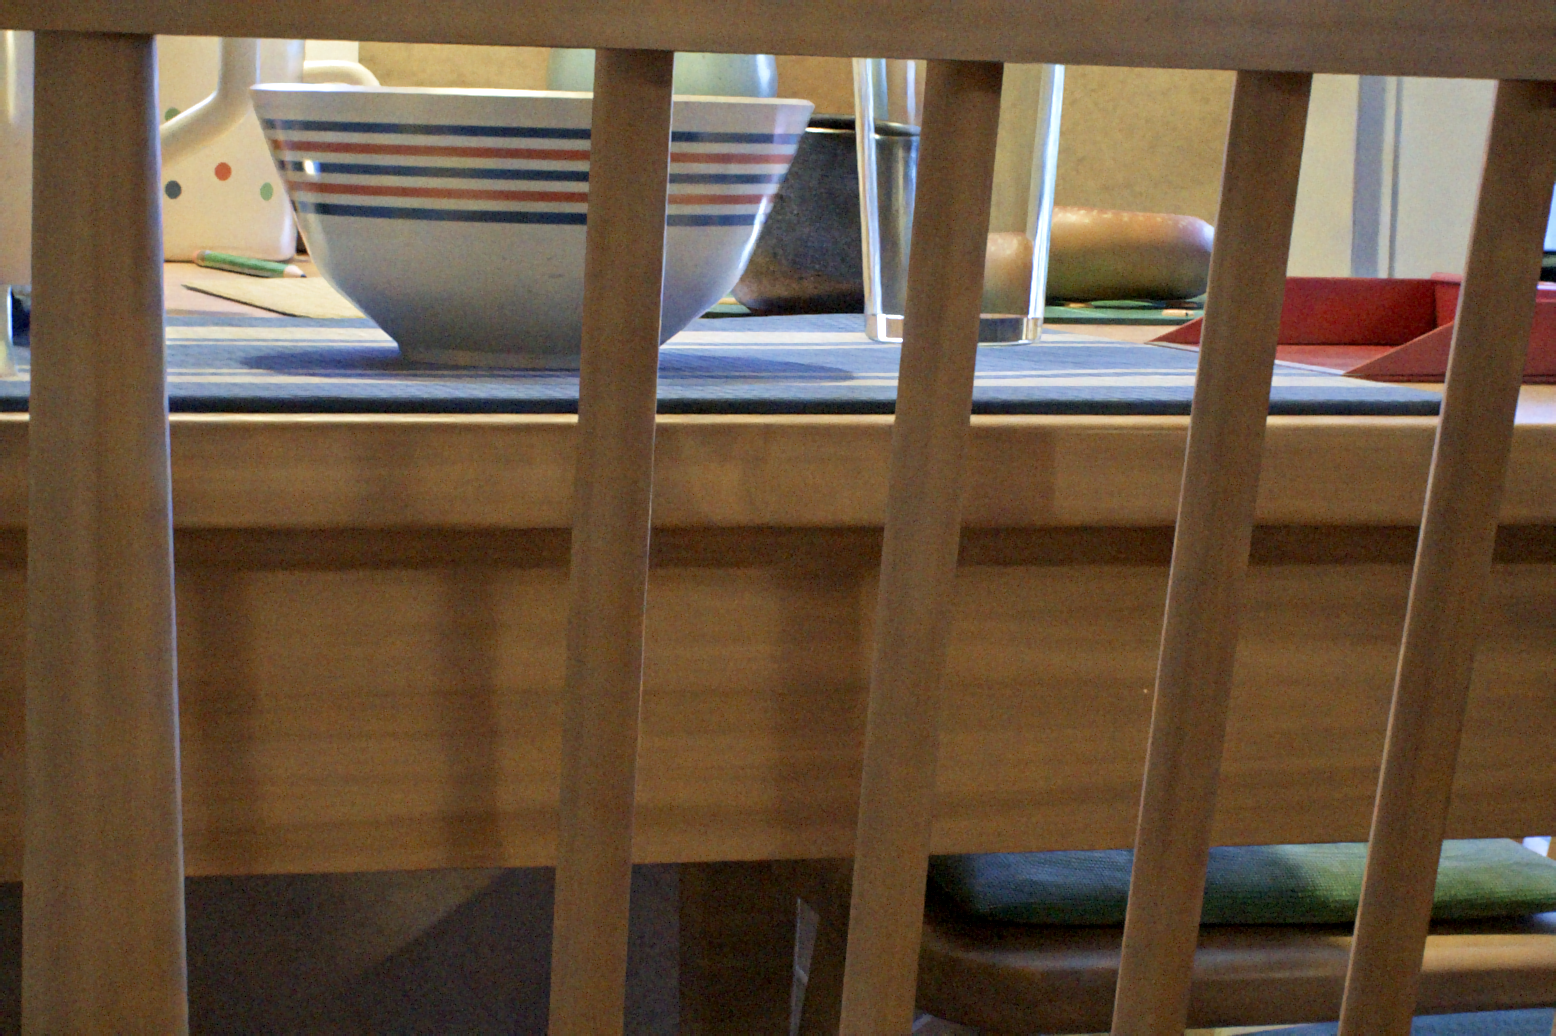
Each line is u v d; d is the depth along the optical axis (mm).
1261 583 983
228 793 913
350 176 976
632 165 572
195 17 534
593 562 591
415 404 868
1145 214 1412
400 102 957
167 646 569
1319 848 1775
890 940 623
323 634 915
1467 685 650
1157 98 2261
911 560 604
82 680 563
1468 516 639
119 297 547
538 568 928
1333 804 996
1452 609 643
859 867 622
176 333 1099
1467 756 1005
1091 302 1450
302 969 2174
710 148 976
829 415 897
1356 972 665
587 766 601
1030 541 964
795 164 1256
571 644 598
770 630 947
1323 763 994
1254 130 598
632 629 596
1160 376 1017
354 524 855
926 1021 2248
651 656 939
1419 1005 1707
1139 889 636
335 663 916
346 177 977
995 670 965
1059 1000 1658
